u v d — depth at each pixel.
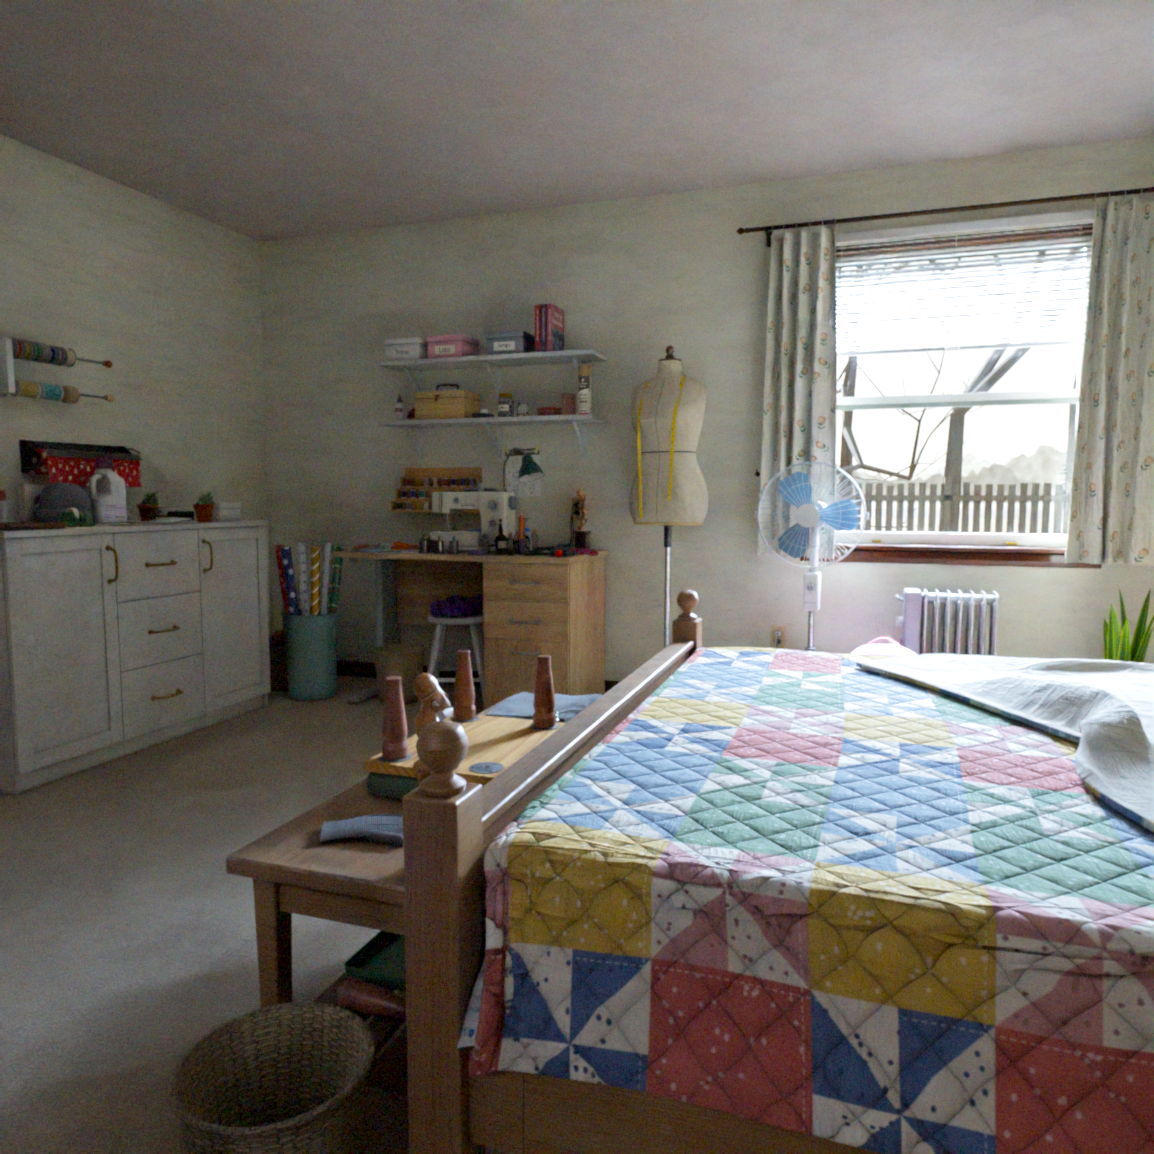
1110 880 0.903
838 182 3.705
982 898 0.847
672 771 1.258
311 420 4.701
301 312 4.662
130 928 1.981
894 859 0.954
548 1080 0.950
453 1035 0.961
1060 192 3.434
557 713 1.877
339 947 1.899
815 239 3.670
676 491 3.652
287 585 4.096
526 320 4.235
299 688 4.158
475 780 1.485
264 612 3.992
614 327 4.090
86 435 3.708
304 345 4.674
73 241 3.619
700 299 3.944
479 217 4.270
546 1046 0.936
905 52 2.691
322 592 4.314
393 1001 1.392
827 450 3.675
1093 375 3.385
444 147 3.431
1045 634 3.591
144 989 1.737
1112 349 3.374
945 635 3.527
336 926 1.991
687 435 3.644
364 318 4.536
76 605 3.044
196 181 3.806
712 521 4.015
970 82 2.886
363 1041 1.188
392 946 1.619
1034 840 1.007
